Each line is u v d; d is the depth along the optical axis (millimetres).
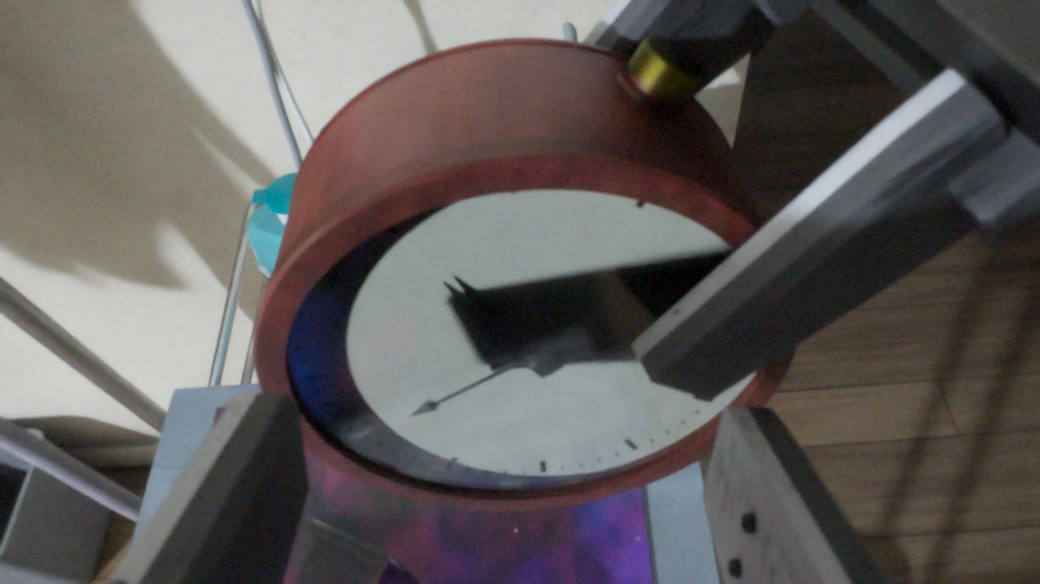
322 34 630
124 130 714
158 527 76
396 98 118
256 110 700
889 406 1383
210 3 599
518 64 117
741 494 99
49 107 685
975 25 77
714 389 120
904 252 106
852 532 81
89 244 865
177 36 625
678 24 130
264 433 94
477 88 112
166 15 607
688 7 128
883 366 1432
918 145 89
